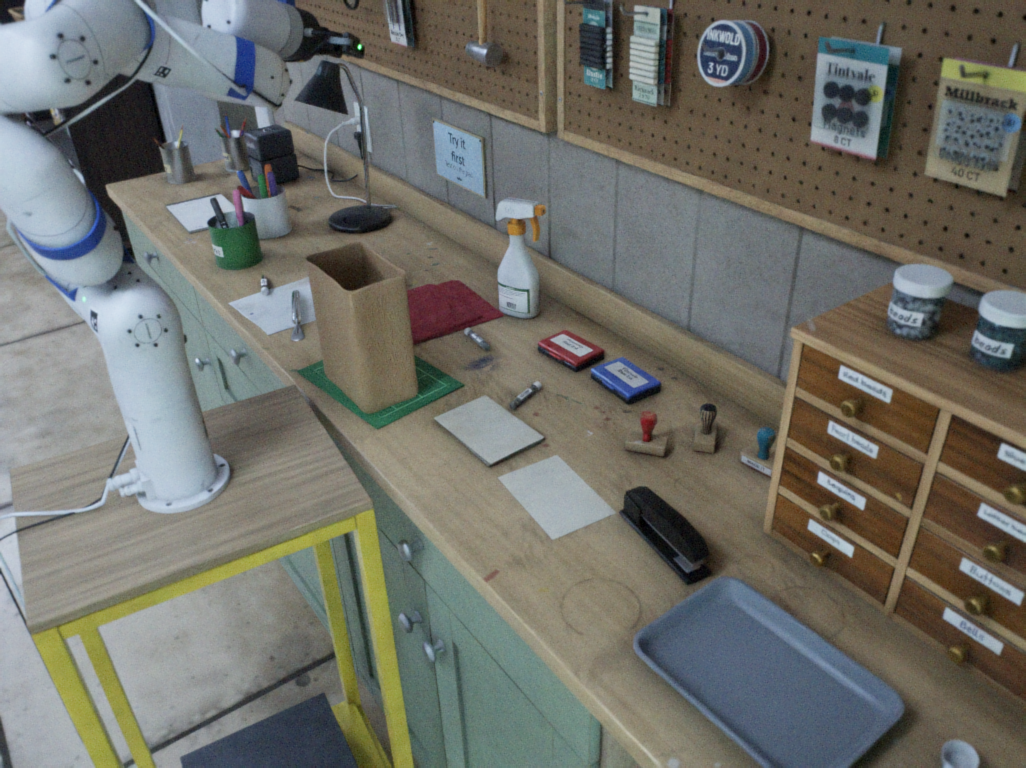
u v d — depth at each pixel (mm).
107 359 1044
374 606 1259
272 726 1648
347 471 1218
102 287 1034
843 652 950
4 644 2167
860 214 1073
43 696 2030
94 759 1134
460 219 1891
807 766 834
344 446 1347
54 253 941
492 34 1578
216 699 2006
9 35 837
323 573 1603
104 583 1049
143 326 1019
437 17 1710
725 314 1362
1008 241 934
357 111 2197
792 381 987
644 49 1203
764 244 1249
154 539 1113
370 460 1273
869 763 838
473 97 1699
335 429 1356
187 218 2104
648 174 1399
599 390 1409
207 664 2092
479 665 1240
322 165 2431
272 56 1152
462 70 1700
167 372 1072
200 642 2151
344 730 1751
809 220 1134
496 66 1601
